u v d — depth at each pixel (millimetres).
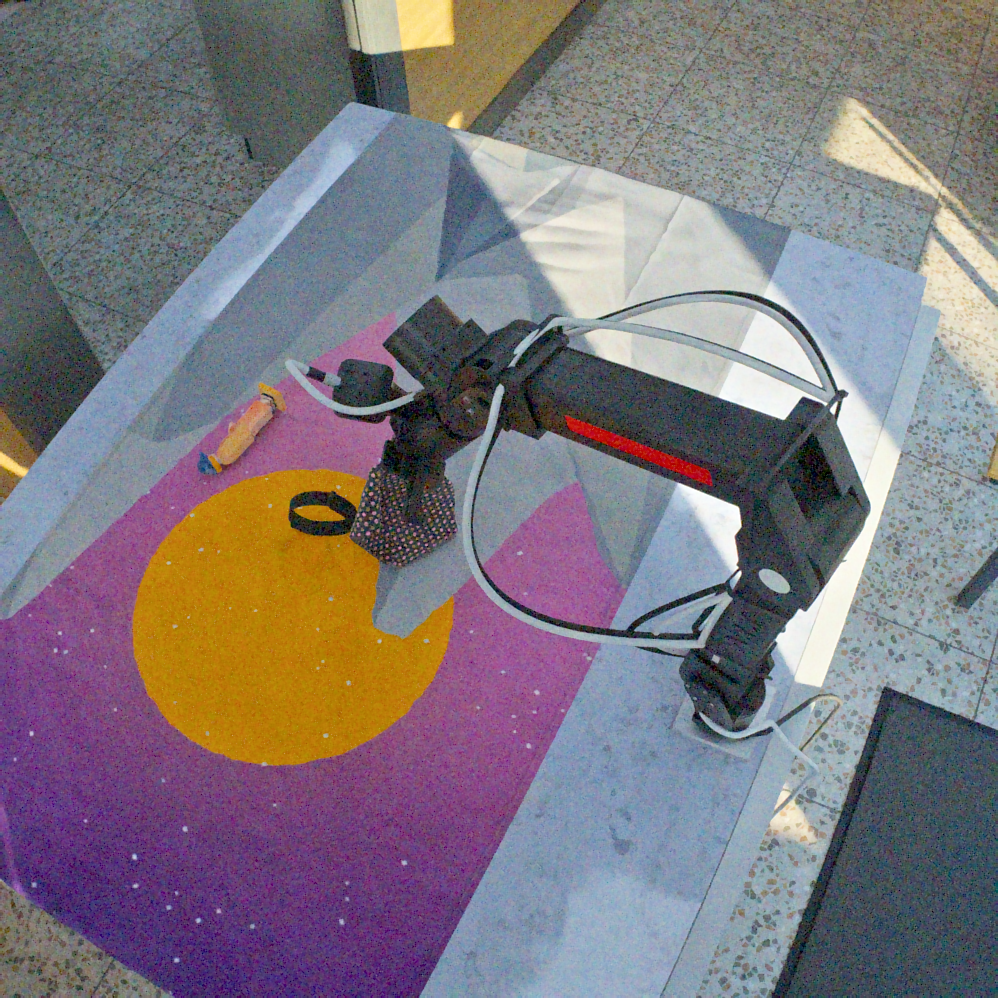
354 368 831
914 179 2495
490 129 2569
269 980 854
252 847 922
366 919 885
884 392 1191
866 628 1836
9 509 1130
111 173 2581
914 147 2567
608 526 1100
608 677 1010
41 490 1143
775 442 602
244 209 2473
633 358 1222
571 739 976
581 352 713
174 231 2441
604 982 852
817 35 2855
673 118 2625
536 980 854
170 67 2843
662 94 2684
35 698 1003
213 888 900
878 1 2977
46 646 1035
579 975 856
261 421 1161
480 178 1402
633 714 988
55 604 1062
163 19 3003
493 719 988
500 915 887
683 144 2565
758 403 1185
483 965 863
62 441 1180
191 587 1071
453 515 1069
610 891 897
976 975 1483
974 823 1623
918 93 2702
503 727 984
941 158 2544
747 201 2445
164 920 882
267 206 1387
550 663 1018
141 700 1002
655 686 1003
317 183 1409
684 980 853
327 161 1435
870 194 2461
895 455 1146
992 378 2142
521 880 904
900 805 1649
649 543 1088
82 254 2414
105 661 1025
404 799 947
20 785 951
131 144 2645
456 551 1088
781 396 1190
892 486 1998
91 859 912
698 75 2733
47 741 977
